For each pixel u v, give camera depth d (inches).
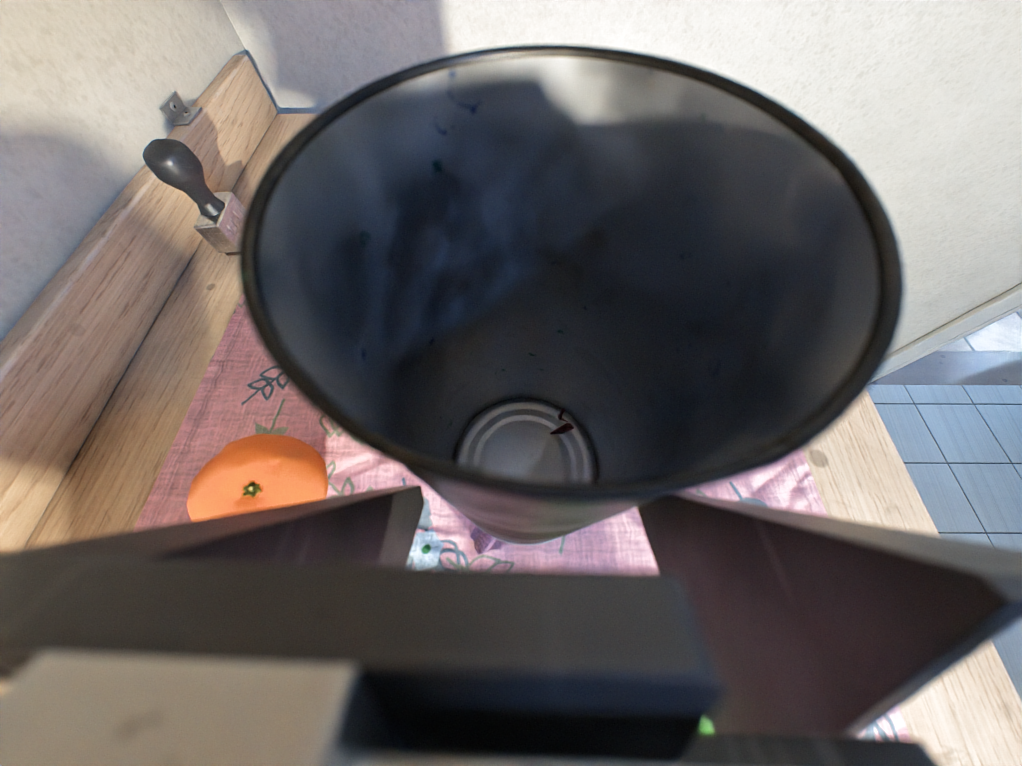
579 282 5.55
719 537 2.89
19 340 8.51
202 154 13.34
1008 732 6.76
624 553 8.28
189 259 12.85
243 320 11.59
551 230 4.84
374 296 3.89
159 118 12.48
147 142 12.08
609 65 3.14
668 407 4.84
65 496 9.08
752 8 15.02
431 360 5.98
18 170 8.90
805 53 16.34
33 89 9.16
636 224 4.24
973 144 19.80
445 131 3.47
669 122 3.26
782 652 2.18
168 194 12.03
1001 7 14.81
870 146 20.01
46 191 9.45
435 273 4.80
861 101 18.03
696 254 3.81
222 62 15.16
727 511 2.78
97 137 10.61
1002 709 6.92
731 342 3.45
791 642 2.10
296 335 2.15
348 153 2.93
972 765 6.56
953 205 23.26
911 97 17.83
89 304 9.80
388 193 3.50
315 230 2.79
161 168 10.25
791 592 2.11
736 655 2.66
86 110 10.33
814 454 9.34
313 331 2.54
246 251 1.98
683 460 3.34
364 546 3.24
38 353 8.73
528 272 5.58
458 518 8.65
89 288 9.79
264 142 16.45
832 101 18.06
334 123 2.71
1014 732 6.76
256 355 10.94
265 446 7.80
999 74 16.89
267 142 16.44
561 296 5.98
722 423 3.01
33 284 9.21
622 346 5.97
